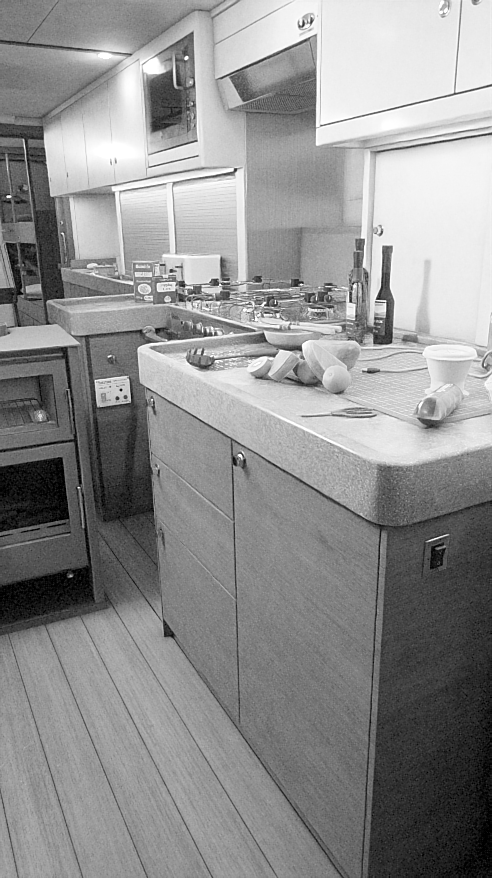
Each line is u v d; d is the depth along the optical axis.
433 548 0.983
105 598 2.231
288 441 1.110
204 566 1.633
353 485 0.960
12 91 3.863
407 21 1.515
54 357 1.936
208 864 1.329
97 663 1.945
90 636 2.074
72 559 2.124
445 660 1.086
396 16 1.542
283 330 1.952
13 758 1.604
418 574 0.989
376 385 1.425
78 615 2.184
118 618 2.165
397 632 1.004
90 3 2.358
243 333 1.960
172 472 1.717
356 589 1.028
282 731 1.374
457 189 1.732
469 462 0.952
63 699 1.800
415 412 1.129
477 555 1.048
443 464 0.925
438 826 1.224
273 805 1.460
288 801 1.476
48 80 3.591
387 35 1.578
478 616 1.097
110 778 1.540
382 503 0.919
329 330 1.787
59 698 1.804
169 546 1.849
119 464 2.824
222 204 2.945
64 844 1.378
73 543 2.109
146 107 3.027
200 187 3.115
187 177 3.159
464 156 1.693
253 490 1.299
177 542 1.779
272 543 1.264
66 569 2.153
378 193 2.007
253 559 1.355
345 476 0.975
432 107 1.492
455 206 1.747
